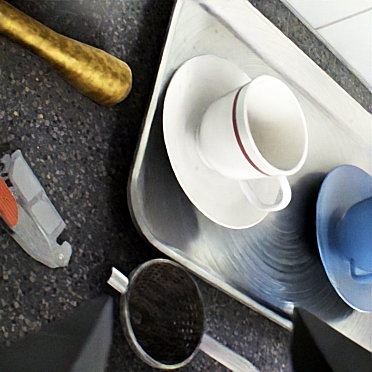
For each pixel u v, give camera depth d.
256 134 0.719
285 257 0.750
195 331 0.645
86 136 0.620
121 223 0.622
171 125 0.665
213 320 0.664
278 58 0.812
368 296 0.801
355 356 0.146
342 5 0.853
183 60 0.722
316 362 0.150
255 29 0.789
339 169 0.812
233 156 0.656
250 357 0.682
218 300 0.674
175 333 0.611
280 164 0.690
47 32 0.585
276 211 0.759
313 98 0.845
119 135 0.645
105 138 0.634
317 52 0.882
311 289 0.765
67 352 0.138
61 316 0.557
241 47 0.786
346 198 0.827
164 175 0.667
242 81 0.740
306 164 0.812
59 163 0.594
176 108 0.678
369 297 0.800
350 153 0.874
